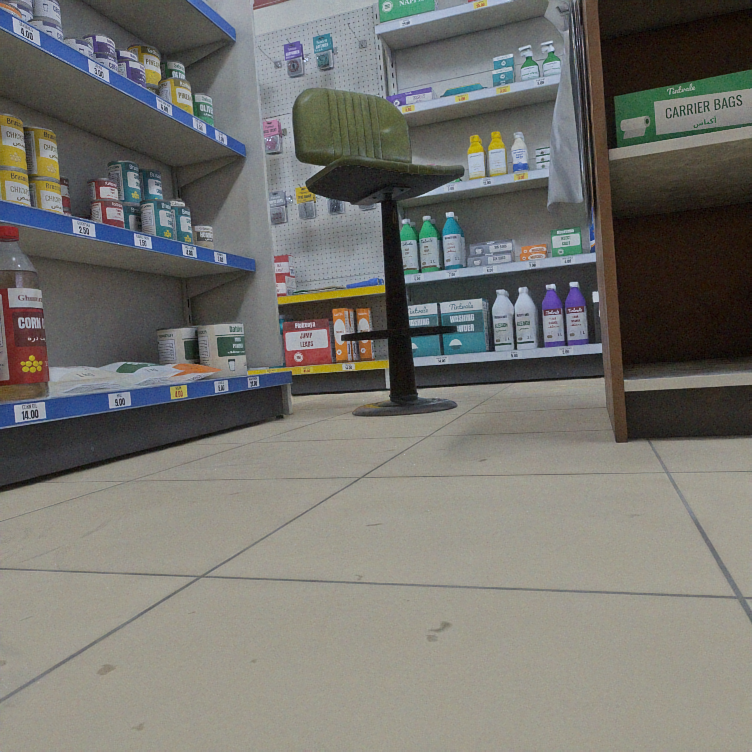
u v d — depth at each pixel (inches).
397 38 119.95
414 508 28.05
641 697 12.12
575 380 104.39
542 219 117.86
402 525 25.45
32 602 19.98
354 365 117.81
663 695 12.13
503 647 14.55
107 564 23.36
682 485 28.35
